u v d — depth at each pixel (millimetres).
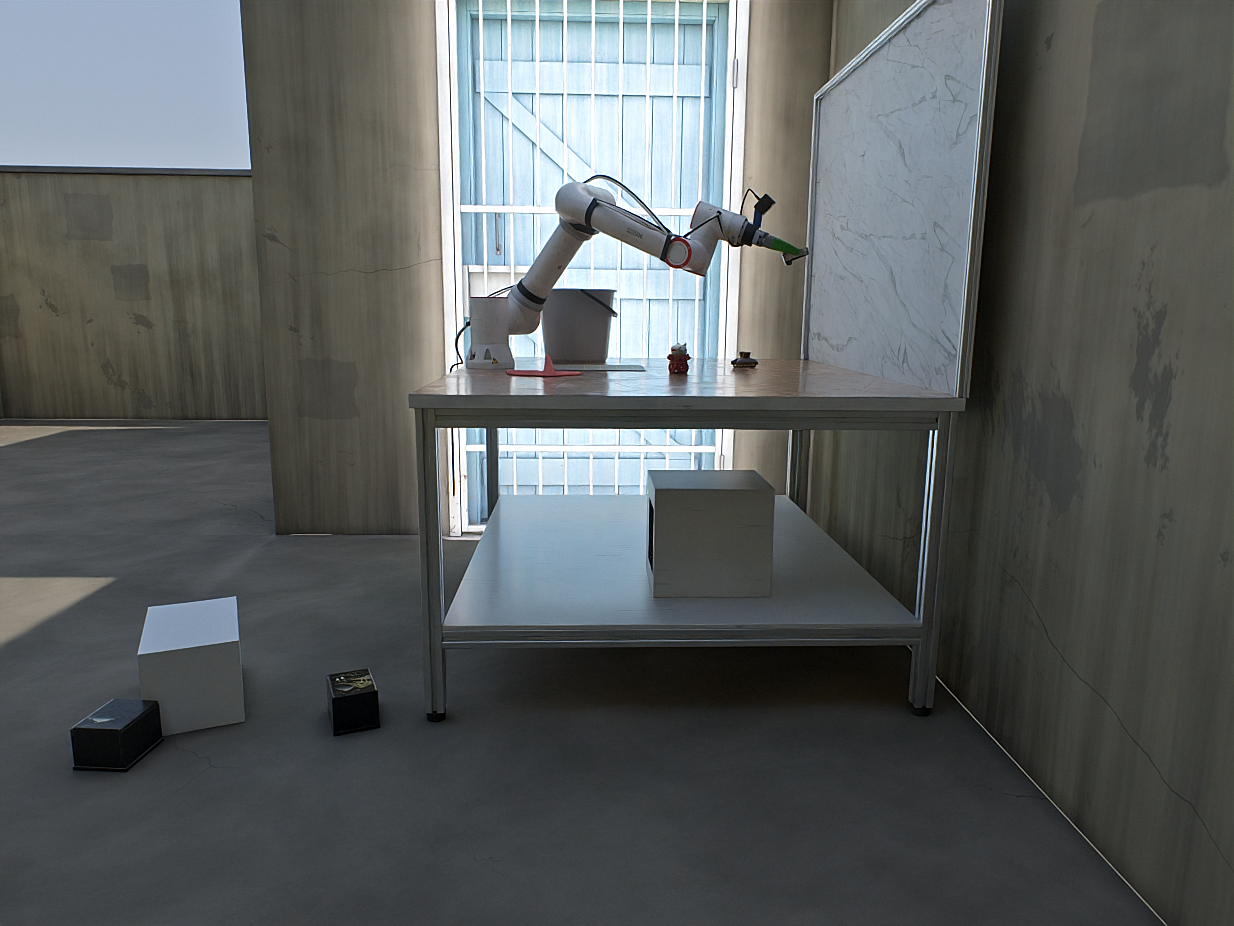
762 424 1849
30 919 1313
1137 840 1398
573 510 2986
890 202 2309
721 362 2935
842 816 1603
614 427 1836
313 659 2280
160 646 1863
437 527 1860
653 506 2087
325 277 3312
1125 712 1431
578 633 1921
